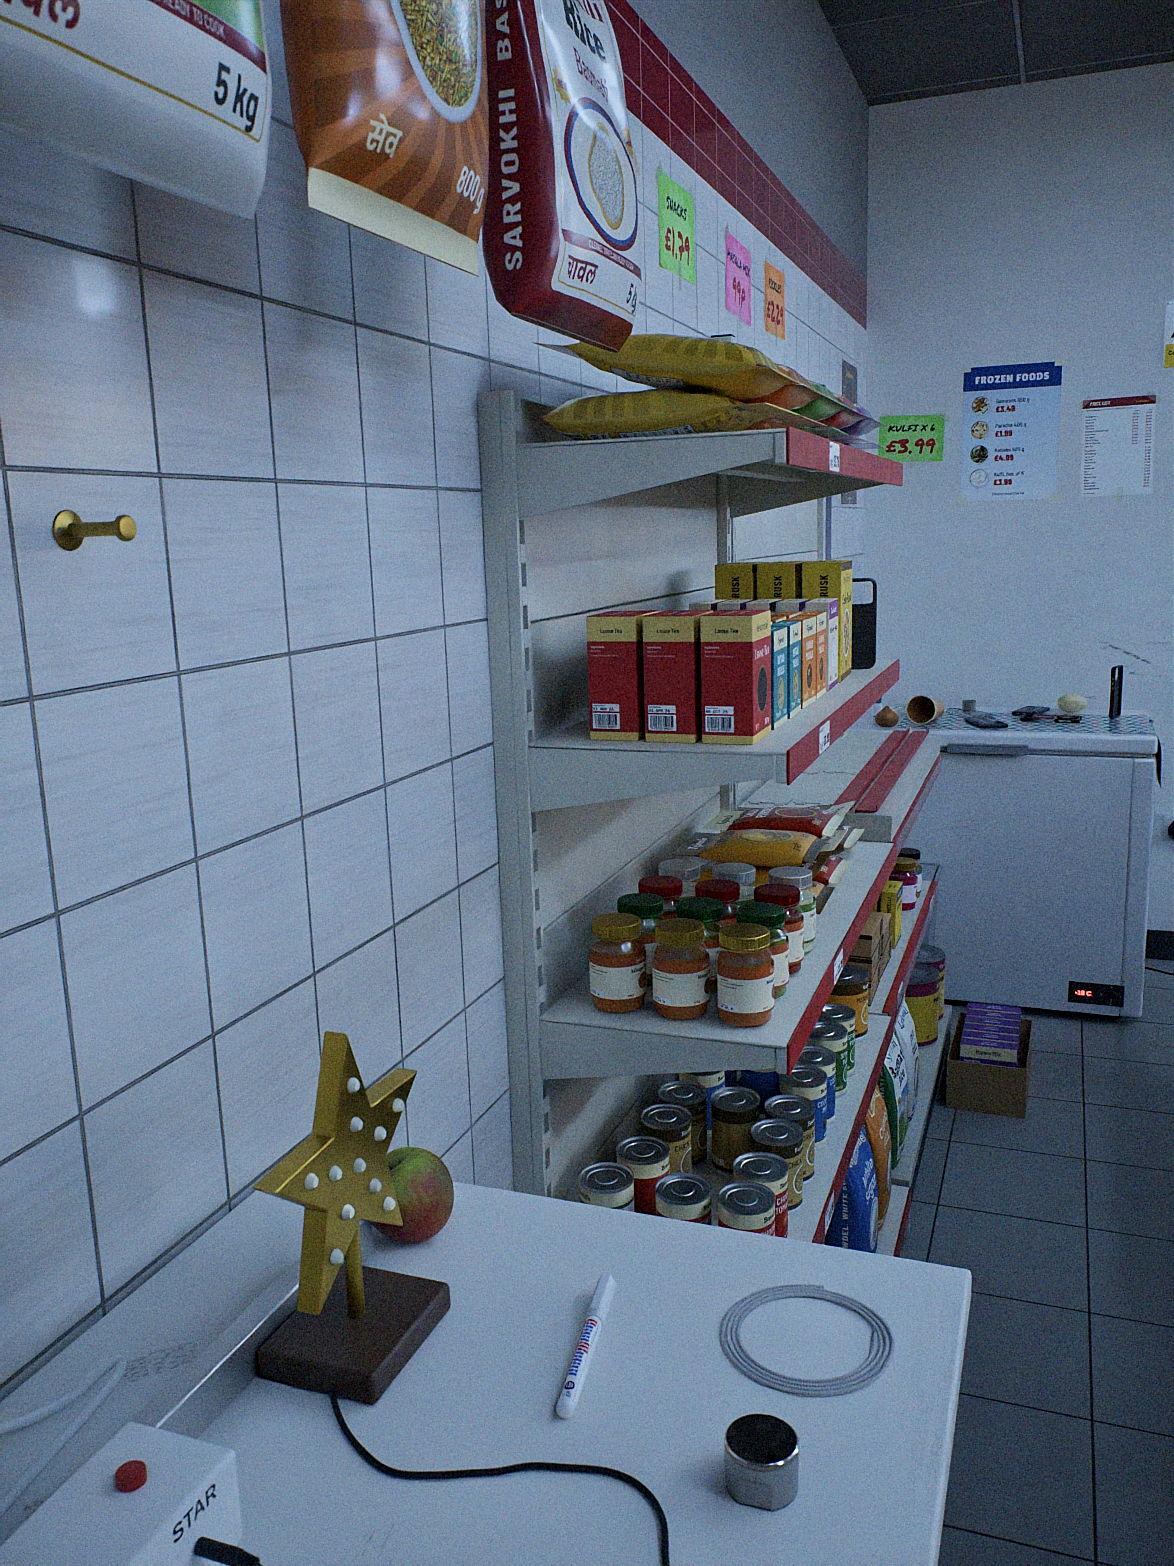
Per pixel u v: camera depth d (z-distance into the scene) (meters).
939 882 3.692
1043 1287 2.382
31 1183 0.847
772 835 1.966
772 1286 0.907
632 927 1.552
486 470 1.444
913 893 3.101
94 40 0.542
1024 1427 2.016
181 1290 0.930
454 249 0.942
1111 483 3.902
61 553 0.849
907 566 4.168
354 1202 0.833
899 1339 0.848
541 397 1.605
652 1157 1.699
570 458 1.410
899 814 2.499
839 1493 0.715
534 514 1.439
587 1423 0.777
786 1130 1.763
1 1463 0.759
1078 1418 2.032
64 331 0.844
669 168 2.065
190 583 0.976
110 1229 0.920
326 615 1.158
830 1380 0.806
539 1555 0.678
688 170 2.165
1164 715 3.978
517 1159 1.613
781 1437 0.717
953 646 4.166
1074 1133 2.974
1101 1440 1.982
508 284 1.045
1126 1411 2.045
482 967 1.507
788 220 2.921
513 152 1.024
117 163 0.603
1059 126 3.765
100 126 0.573
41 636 0.836
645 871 2.013
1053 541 3.994
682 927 1.535
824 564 1.953
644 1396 0.800
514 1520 0.703
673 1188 1.615
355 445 1.193
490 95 1.022
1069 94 3.740
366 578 1.221
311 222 1.110
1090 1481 1.899
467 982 1.470
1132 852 3.485
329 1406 0.800
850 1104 2.067
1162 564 3.896
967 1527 1.819
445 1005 1.418
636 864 1.968
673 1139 1.782
